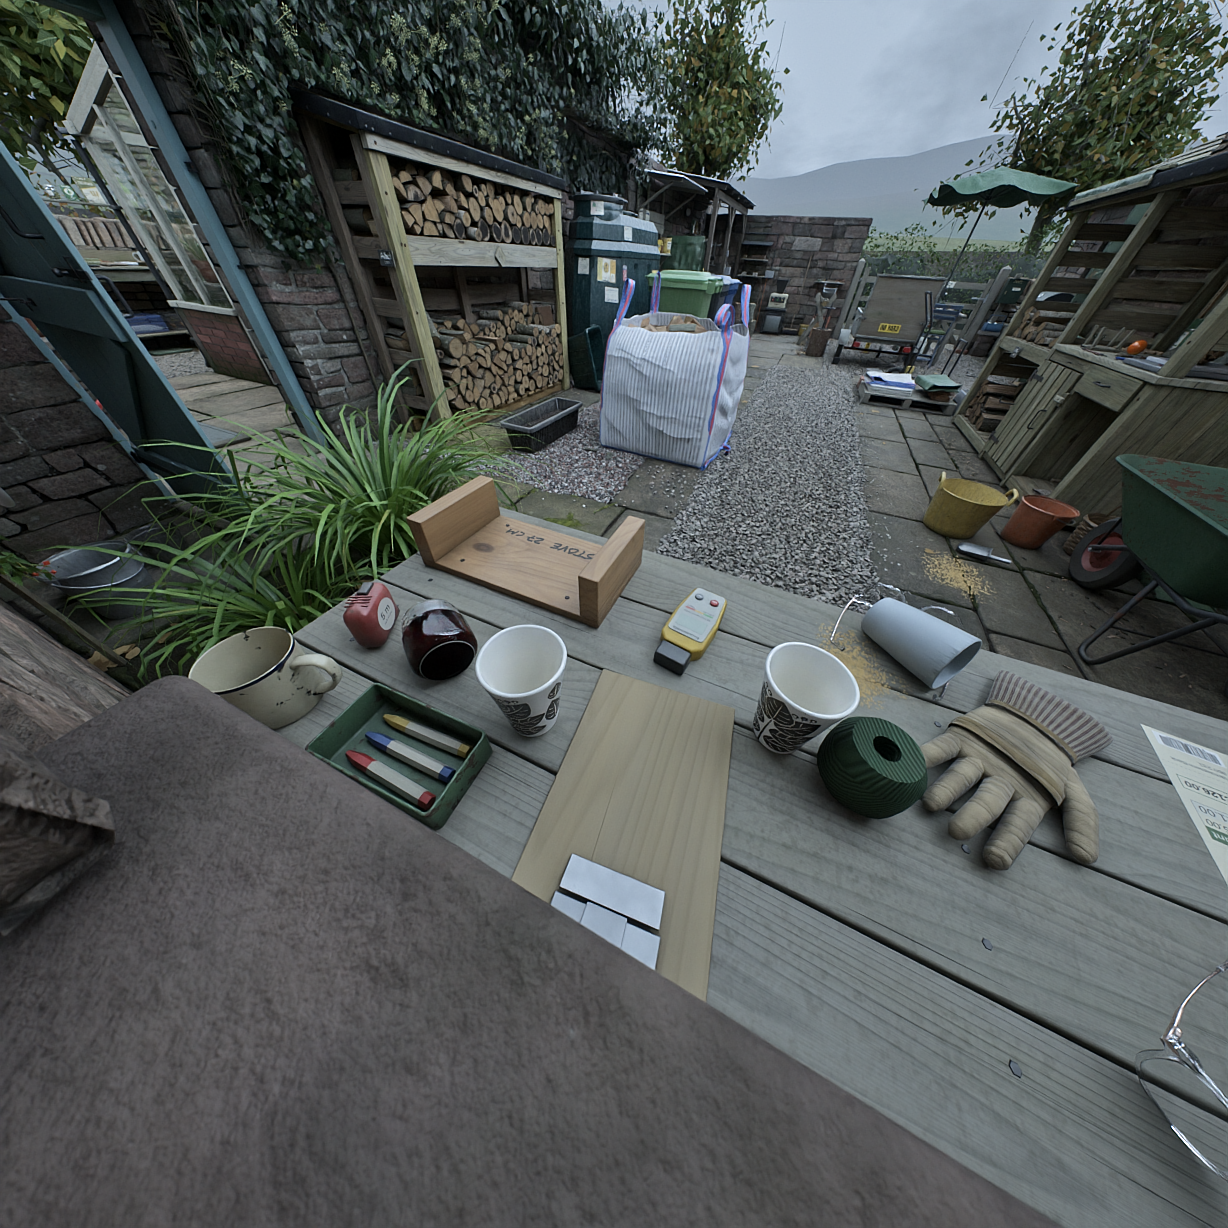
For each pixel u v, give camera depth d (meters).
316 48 1.920
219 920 0.091
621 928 0.281
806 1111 0.075
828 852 0.338
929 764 0.378
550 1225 0.065
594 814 0.349
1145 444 1.987
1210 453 1.914
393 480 1.872
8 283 1.406
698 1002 0.087
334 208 2.229
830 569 1.972
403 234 2.242
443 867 0.101
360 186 2.136
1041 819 0.352
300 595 1.264
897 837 0.349
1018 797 0.362
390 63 2.186
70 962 0.085
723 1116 0.074
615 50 3.340
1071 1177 0.220
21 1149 0.068
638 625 0.536
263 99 1.749
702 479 2.702
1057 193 5.081
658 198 6.018
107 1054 0.076
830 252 7.780
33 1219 0.063
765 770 0.390
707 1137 0.072
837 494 2.636
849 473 2.917
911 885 0.322
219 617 1.007
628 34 3.393
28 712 0.139
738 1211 0.066
